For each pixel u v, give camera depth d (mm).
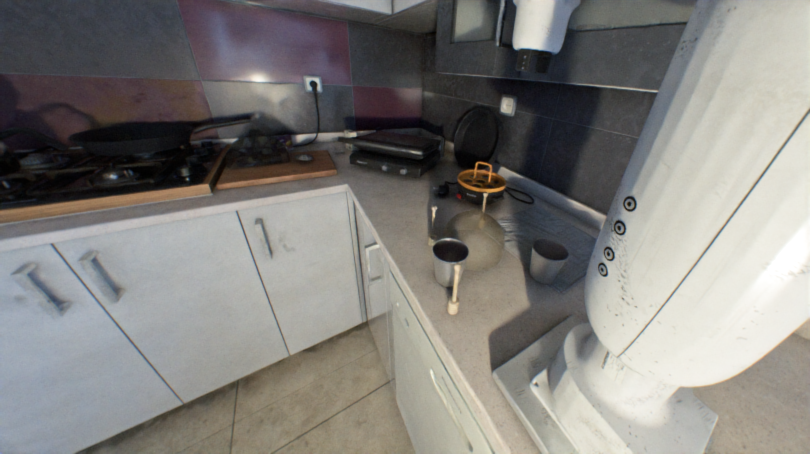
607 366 239
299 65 1108
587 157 721
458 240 491
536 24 263
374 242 731
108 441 796
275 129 1156
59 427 662
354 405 962
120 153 708
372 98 1355
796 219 76
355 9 924
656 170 107
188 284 709
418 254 550
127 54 817
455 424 413
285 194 749
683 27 285
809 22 67
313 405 949
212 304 770
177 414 880
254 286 825
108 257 585
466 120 1117
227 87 999
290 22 1029
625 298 125
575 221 743
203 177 713
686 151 96
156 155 828
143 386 747
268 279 843
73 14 726
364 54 1242
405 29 1273
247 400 941
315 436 866
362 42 1214
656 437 216
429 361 469
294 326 983
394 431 900
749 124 79
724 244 89
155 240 625
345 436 874
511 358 344
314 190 793
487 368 341
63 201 553
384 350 939
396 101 1439
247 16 948
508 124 962
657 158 107
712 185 89
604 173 688
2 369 553
